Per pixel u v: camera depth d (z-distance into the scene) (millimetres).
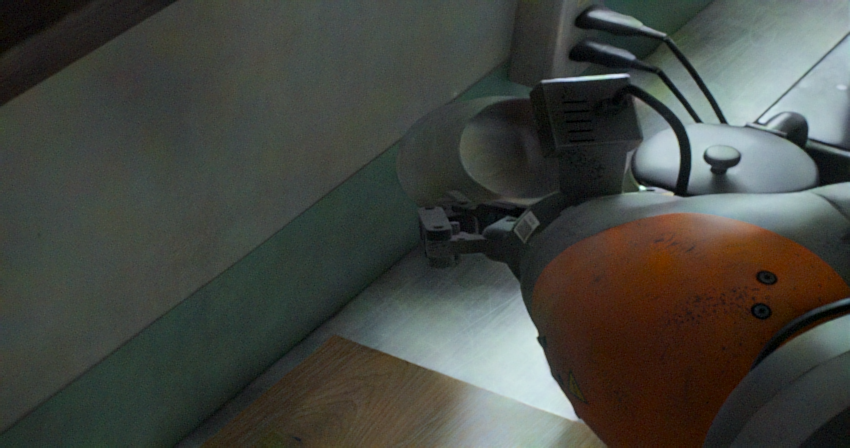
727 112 1802
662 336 775
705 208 833
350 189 1464
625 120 979
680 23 1915
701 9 1948
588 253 845
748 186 1365
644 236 824
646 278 796
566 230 910
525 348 1527
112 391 1307
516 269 1001
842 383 650
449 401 1471
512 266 1007
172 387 1379
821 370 663
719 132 1417
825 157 1671
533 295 902
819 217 828
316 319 1530
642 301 786
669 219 831
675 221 827
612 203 917
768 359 692
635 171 1381
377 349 1517
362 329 1535
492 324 1548
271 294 1439
